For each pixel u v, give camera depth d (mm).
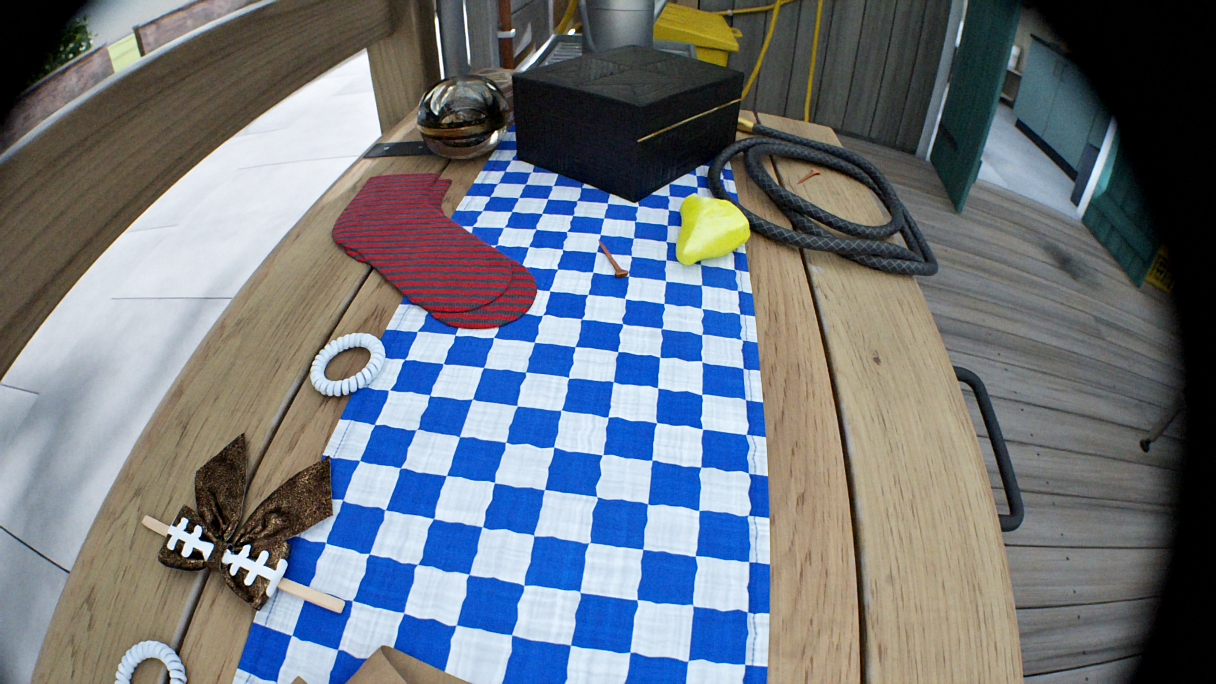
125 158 306
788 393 341
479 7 777
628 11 962
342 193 527
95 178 282
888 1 1535
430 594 263
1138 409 1080
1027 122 2715
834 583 260
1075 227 1853
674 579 266
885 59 1762
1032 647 722
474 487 302
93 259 303
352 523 288
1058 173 2390
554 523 287
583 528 285
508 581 267
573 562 273
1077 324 1329
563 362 359
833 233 466
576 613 256
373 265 429
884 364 358
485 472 308
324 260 447
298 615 253
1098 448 999
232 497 292
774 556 272
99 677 217
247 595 246
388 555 276
